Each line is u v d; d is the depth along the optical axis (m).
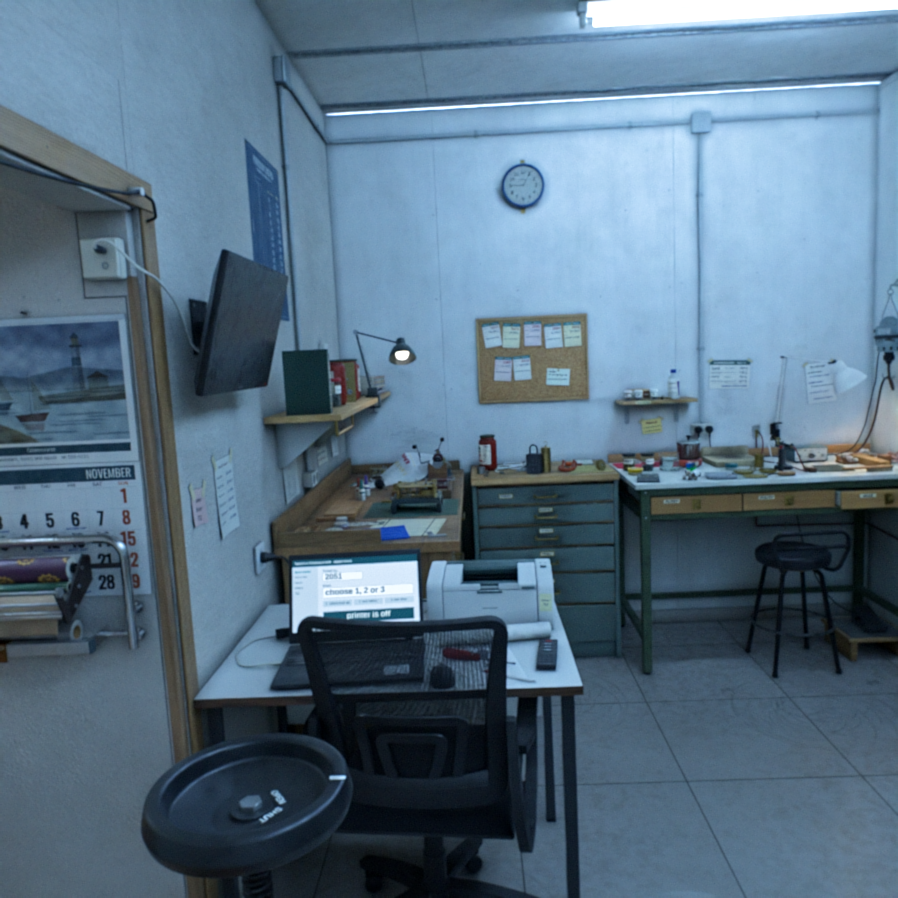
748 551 4.067
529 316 3.920
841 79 3.678
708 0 2.706
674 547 4.074
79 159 1.345
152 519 1.649
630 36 3.051
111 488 1.642
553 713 3.147
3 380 1.614
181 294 1.820
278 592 2.573
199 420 1.903
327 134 3.845
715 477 3.361
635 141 3.814
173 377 1.749
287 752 0.646
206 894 1.796
